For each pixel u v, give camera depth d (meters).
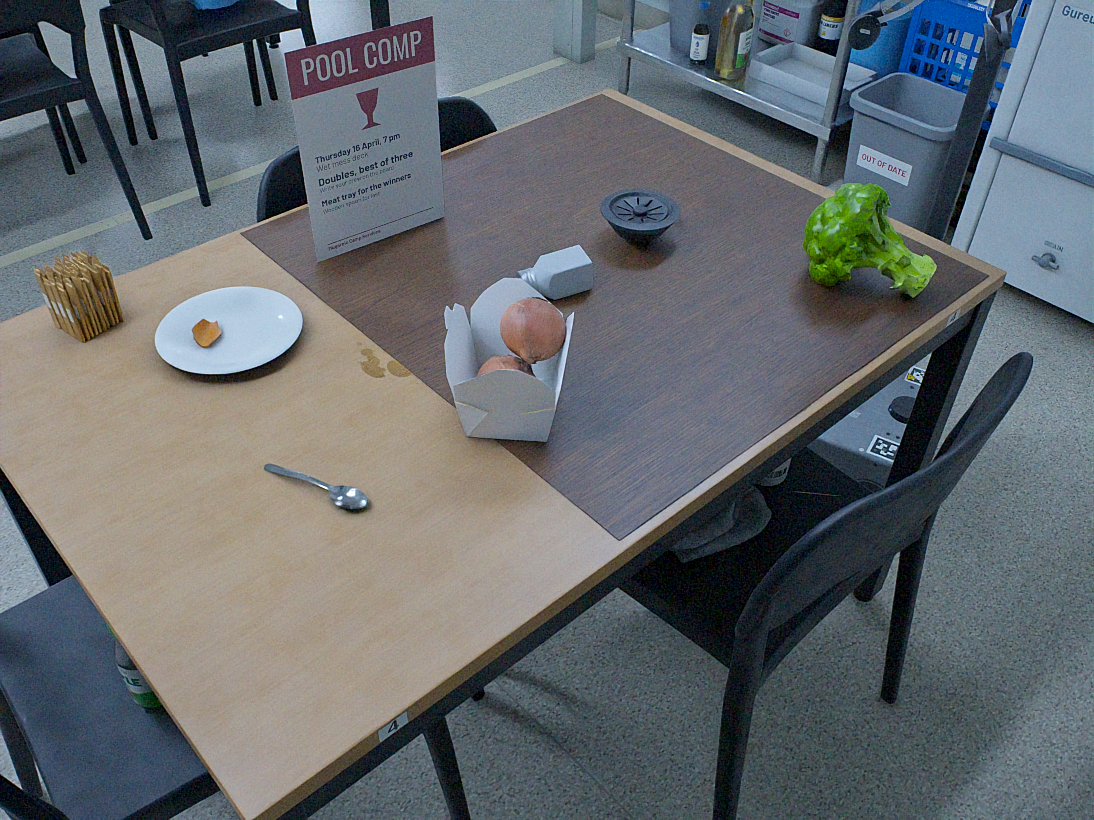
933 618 1.843
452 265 1.378
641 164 1.606
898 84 2.739
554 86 3.573
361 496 1.044
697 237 1.442
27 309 2.518
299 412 1.148
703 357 1.233
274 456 1.093
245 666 0.892
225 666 0.891
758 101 3.009
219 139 3.228
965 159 1.793
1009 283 2.538
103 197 2.941
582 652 1.775
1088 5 2.110
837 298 1.333
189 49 2.690
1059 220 2.367
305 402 1.161
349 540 1.004
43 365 1.204
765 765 1.617
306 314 1.290
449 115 1.663
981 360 2.423
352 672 0.889
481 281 1.350
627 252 1.410
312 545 0.999
